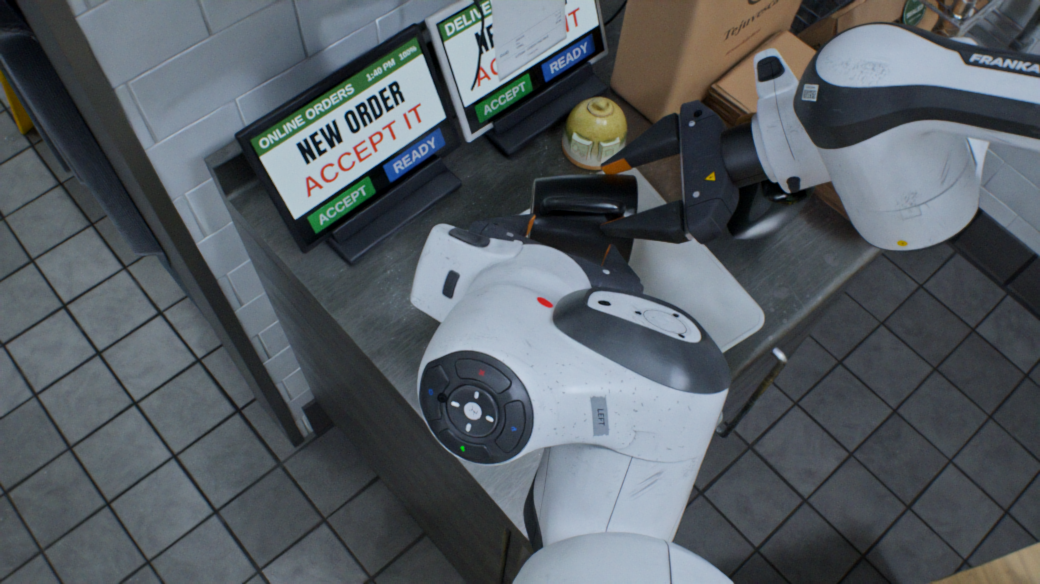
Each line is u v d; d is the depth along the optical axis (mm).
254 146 940
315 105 967
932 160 599
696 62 1096
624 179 853
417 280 632
